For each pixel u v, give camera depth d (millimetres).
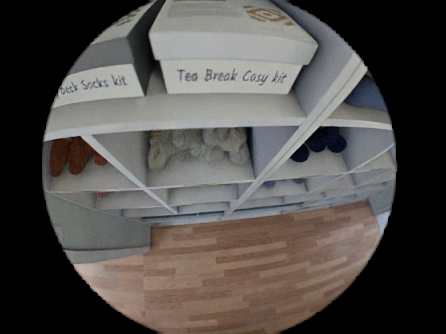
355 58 129
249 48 164
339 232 1685
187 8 177
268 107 220
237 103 219
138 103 205
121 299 1241
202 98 218
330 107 200
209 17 163
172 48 155
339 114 231
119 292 1270
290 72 200
